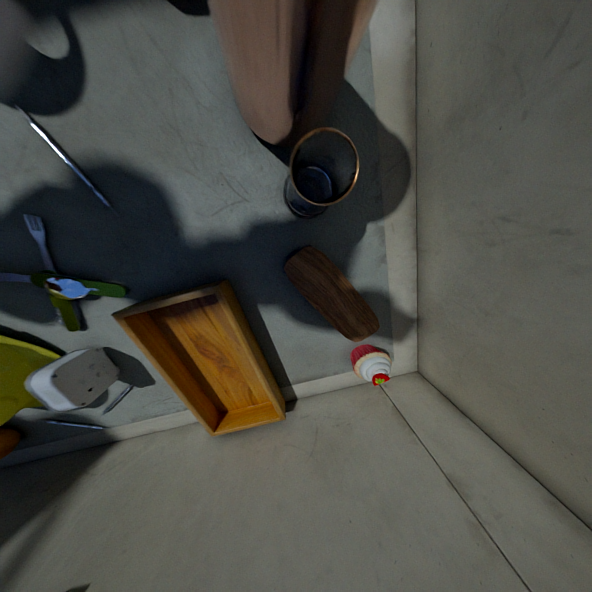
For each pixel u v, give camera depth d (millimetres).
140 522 265
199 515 255
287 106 147
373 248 274
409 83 203
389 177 239
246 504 254
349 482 248
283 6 85
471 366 250
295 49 103
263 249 264
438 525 197
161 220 240
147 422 394
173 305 278
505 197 160
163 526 254
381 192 244
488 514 196
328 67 119
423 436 276
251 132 210
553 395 171
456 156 188
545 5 113
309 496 245
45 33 172
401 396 343
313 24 92
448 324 266
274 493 257
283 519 231
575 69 110
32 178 214
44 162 209
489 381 230
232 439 348
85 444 409
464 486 219
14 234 236
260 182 230
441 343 292
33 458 417
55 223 234
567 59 112
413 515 208
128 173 218
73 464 385
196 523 248
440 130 195
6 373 264
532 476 213
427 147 215
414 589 168
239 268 272
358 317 272
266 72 120
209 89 194
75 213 231
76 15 169
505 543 178
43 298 271
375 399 350
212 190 231
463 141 178
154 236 247
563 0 107
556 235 138
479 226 187
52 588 226
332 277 244
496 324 201
